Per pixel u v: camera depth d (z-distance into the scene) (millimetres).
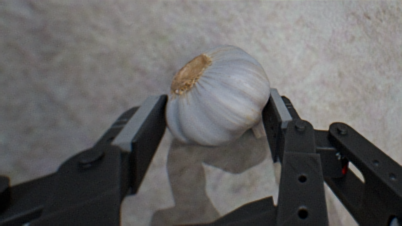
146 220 110
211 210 124
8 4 95
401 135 207
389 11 219
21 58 95
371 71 198
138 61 115
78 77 103
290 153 62
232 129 87
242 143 136
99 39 109
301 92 160
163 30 122
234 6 143
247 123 89
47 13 101
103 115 106
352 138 81
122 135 66
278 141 89
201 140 86
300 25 166
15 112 93
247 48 144
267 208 51
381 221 62
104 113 106
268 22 154
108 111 107
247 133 138
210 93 83
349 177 84
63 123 99
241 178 134
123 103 110
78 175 50
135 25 116
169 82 121
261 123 131
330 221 160
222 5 140
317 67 170
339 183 80
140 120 75
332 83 175
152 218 111
